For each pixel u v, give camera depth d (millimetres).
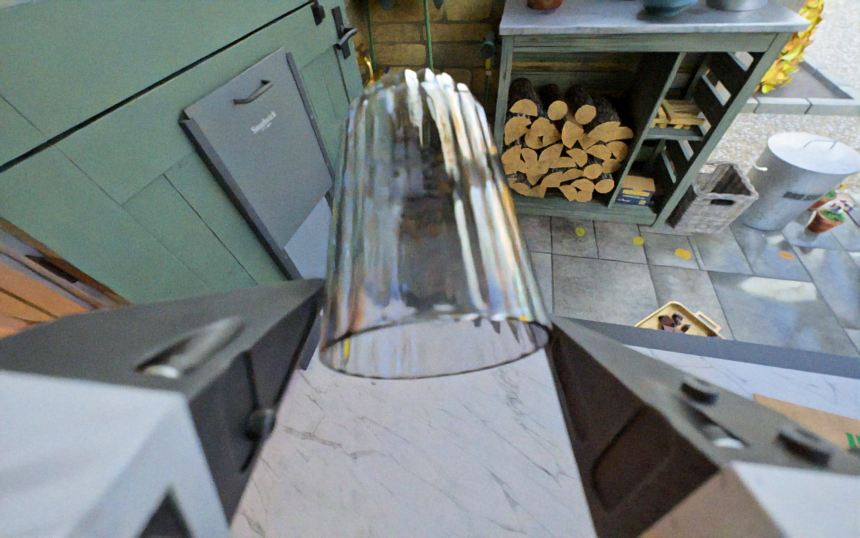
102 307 667
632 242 1628
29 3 409
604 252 1600
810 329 1283
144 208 584
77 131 474
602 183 1576
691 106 1399
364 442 349
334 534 302
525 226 1750
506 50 1193
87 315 55
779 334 1279
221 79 669
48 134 446
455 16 1505
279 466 340
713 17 1039
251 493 327
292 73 833
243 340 55
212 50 640
